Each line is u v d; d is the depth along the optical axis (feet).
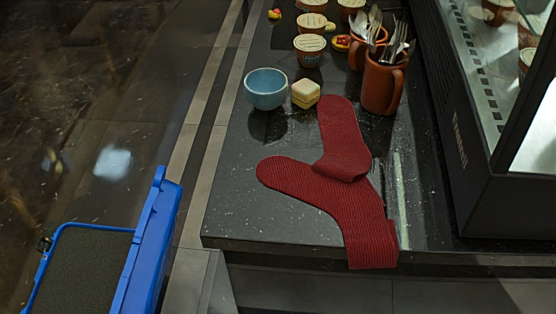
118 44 7.588
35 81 6.927
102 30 7.973
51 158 5.673
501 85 2.250
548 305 2.791
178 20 8.090
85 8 8.678
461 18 2.745
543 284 2.559
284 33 3.651
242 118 2.927
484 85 2.247
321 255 2.331
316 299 2.915
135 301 2.783
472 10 2.830
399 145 2.743
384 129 2.843
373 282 2.664
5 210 5.057
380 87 2.763
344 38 3.461
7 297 4.241
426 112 2.956
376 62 2.824
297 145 2.751
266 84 3.023
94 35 7.860
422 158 2.666
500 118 2.064
